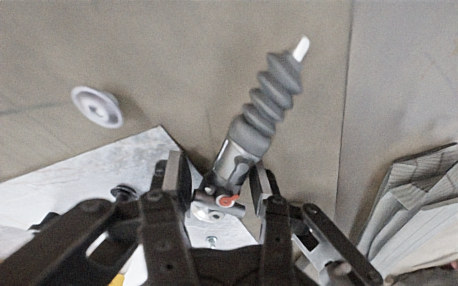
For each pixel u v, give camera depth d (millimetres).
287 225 71
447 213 119
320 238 83
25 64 61
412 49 81
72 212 56
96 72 66
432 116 111
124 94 72
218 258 61
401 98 99
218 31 62
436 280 3084
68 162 90
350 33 68
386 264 237
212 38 63
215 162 93
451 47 82
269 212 79
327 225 85
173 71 69
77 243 51
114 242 71
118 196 102
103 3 53
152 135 85
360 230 238
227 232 171
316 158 116
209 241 170
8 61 60
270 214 79
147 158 95
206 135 92
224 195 94
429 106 105
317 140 105
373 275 72
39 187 99
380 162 137
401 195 111
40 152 85
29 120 74
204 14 58
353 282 76
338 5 61
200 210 110
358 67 83
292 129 96
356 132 112
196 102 79
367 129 111
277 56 62
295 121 93
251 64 71
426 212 110
